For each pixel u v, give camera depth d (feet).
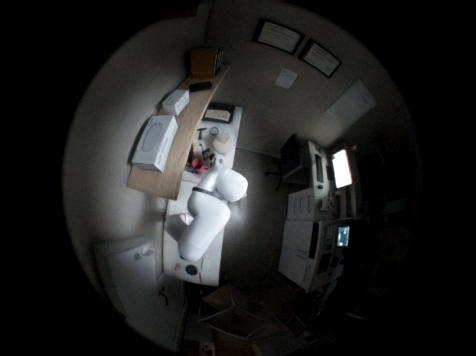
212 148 3.102
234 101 3.556
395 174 3.176
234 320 2.171
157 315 0.806
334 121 3.297
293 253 4.410
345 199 3.834
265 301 4.602
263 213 6.015
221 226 0.994
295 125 4.232
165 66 0.887
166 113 1.333
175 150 1.264
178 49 0.830
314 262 2.987
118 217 0.829
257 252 5.427
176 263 2.151
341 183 3.918
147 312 0.579
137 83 0.604
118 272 0.386
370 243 4.639
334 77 1.645
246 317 2.299
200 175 2.857
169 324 0.985
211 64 1.406
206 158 2.927
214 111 3.420
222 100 3.529
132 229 1.125
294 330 2.132
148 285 0.850
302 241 4.117
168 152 1.237
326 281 2.793
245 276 4.936
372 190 5.863
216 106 3.497
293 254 4.385
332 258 3.101
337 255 3.185
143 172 1.101
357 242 6.195
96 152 0.405
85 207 0.271
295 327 2.316
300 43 1.069
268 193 6.346
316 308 3.593
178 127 1.343
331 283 3.450
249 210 5.898
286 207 6.386
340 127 3.437
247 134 5.366
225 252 5.109
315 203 4.058
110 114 0.443
